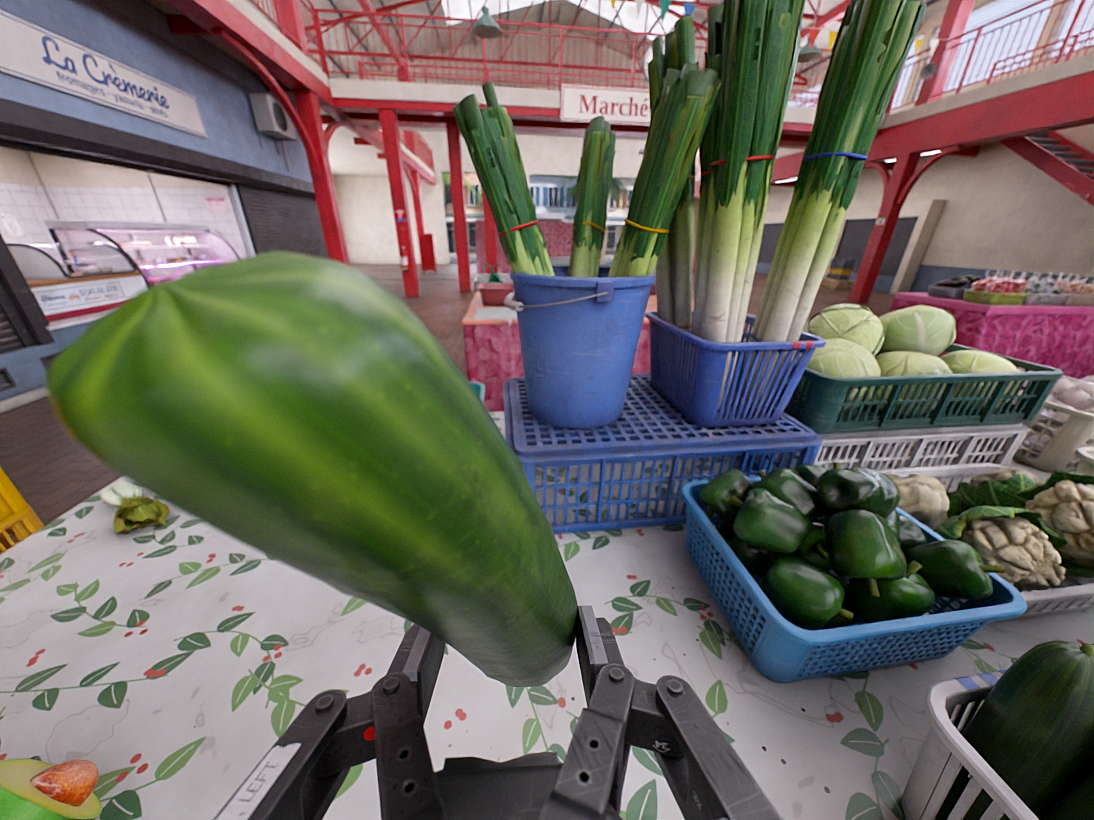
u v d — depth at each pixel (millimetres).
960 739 287
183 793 361
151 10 4682
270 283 51
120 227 4847
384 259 20305
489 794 92
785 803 363
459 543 77
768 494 480
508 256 637
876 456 837
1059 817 262
